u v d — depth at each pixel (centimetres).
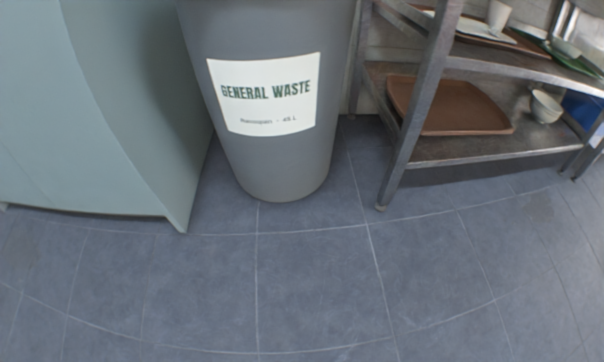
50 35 16.1
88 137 29.6
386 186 57.7
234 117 42.7
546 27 74.4
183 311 41.4
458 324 43.0
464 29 47.8
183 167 58.6
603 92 45.0
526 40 52.9
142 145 39.8
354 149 83.4
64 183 35.9
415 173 77.0
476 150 57.4
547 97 73.2
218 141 81.9
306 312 45.5
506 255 55.4
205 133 77.0
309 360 37.8
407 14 43.3
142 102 39.7
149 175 41.8
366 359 38.4
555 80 40.0
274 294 47.8
